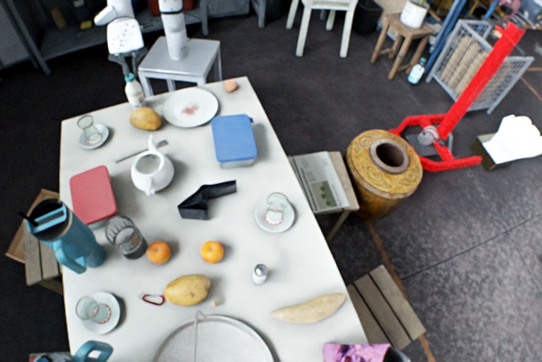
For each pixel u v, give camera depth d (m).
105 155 0.980
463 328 1.421
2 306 1.429
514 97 2.351
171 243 0.842
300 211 0.894
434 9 3.031
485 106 2.084
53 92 2.200
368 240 1.655
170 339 0.720
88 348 0.502
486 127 2.122
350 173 1.376
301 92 2.189
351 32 2.633
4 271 1.521
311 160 1.326
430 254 1.618
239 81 1.154
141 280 0.792
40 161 1.877
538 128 2.175
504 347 1.361
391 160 1.582
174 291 0.710
